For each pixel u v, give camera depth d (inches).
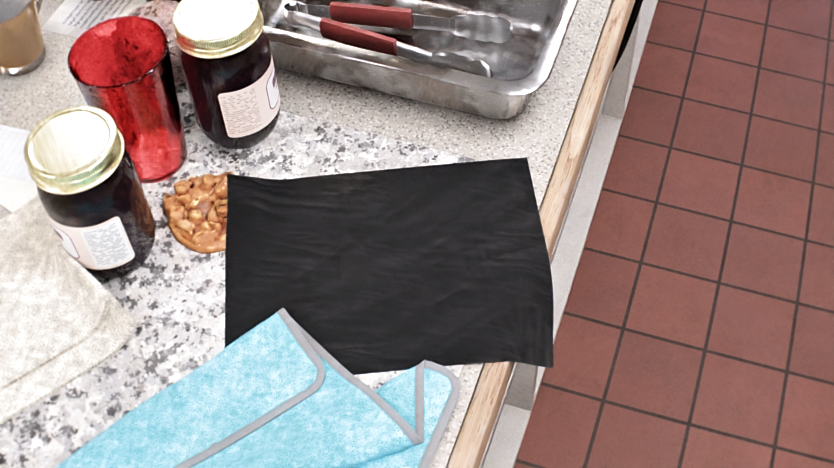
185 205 33.11
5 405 28.67
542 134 35.60
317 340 30.23
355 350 29.99
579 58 38.08
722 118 84.03
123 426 27.99
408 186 34.05
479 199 33.63
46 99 37.26
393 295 31.24
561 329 71.14
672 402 67.15
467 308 30.88
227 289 31.46
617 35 38.98
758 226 76.61
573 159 34.84
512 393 61.07
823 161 80.74
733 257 74.79
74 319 30.46
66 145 28.42
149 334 30.47
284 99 36.96
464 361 29.68
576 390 67.97
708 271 74.03
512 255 32.14
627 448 65.06
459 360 29.71
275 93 34.50
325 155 35.08
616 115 77.81
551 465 64.44
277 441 27.71
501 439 60.81
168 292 31.47
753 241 75.70
